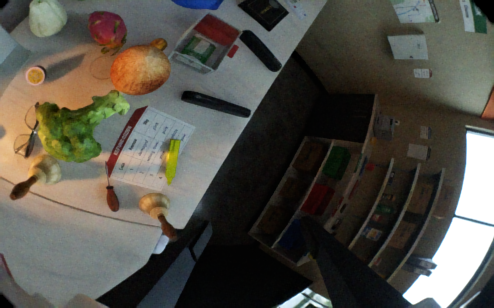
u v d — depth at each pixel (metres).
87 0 0.133
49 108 0.142
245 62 0.442
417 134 1.395
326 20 1.040
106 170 0.291
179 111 0.374
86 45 0.199
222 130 0.455
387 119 1.466
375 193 1.526
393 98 1.615
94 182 0.287
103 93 0.263
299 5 0.491
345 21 0.947
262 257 1.821
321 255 0.055
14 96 0.128
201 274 1.087
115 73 0.198
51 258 0.193
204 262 1.310
